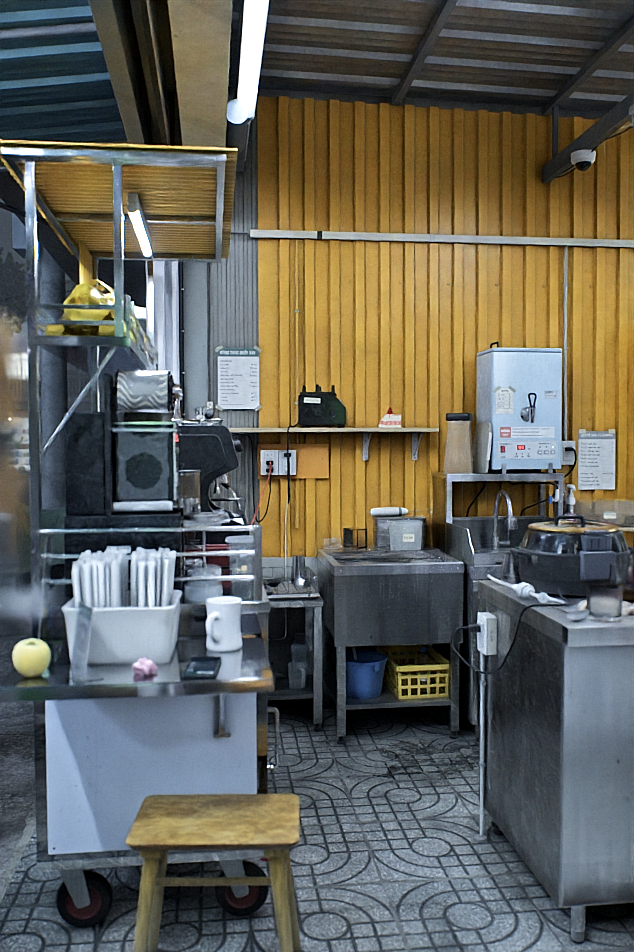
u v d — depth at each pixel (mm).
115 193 2125
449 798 3074
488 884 2472
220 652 2033
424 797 3084
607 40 3568
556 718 2172
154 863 1864
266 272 4105
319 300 4141
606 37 3542
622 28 3399
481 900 2385
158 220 2701
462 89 4042
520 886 2460
